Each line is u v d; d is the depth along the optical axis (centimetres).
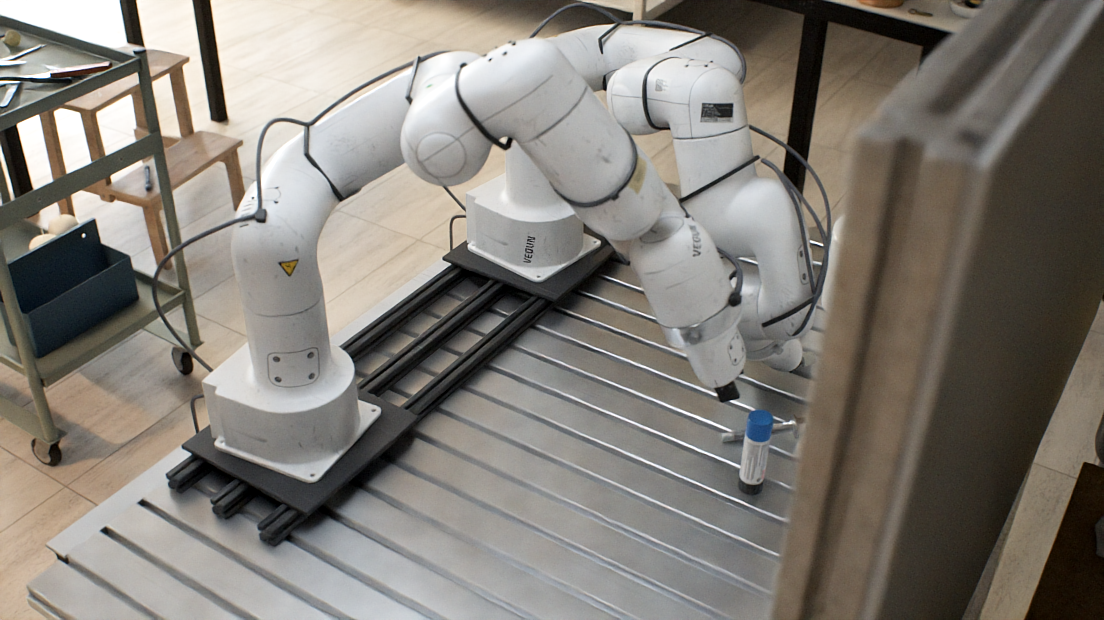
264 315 109.2
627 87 121.0
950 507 60.0
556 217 144.8
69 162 368.6
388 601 106.1
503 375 134.5
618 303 147.2
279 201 105.4
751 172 117.7
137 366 279.8
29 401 268.0
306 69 432.6
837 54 451.9
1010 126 38.8
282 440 114.7
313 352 112.9
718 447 124.5
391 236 332.1
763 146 383.3
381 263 320.1
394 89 110.0
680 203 110.2
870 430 43.7
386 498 118.2
